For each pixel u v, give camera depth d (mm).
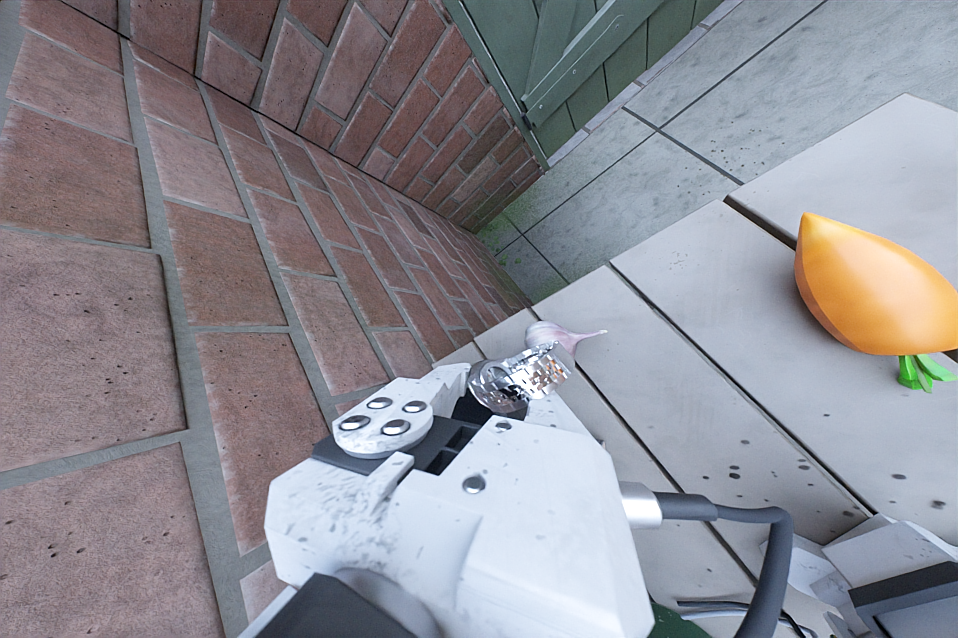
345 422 52
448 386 96
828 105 607
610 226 877
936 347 109
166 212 243
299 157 503
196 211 265
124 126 274
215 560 133
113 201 215
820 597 137
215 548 136
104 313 165
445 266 651
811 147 147
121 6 360
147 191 244
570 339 195
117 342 160
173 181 269
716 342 174
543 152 909
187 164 298
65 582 105
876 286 112
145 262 200
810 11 616
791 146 642
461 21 508
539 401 91
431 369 348
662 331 191
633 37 660
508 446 53
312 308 279
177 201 259
